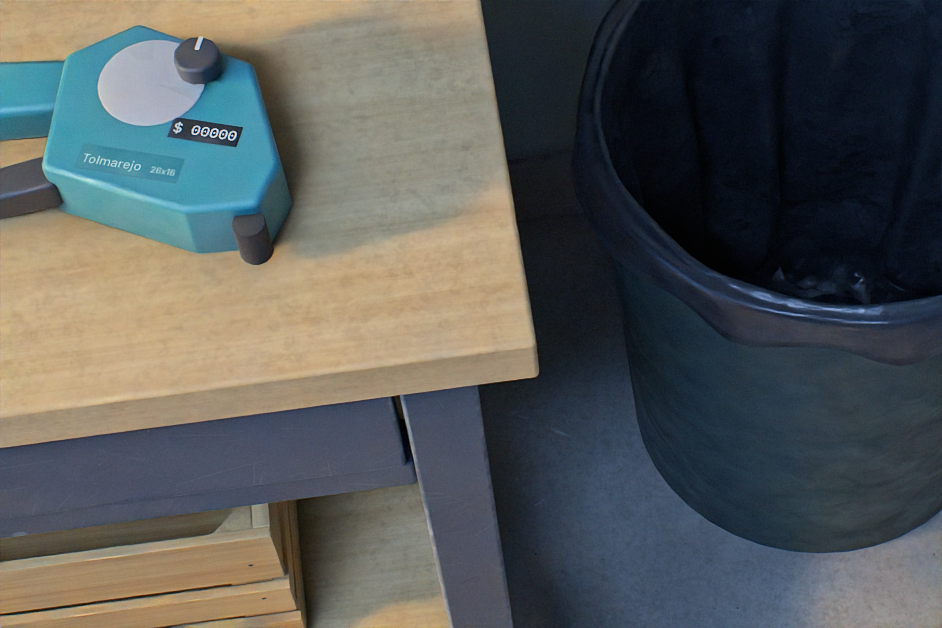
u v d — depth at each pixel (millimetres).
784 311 1524
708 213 1970
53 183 1109
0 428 1088
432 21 1184
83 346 1093
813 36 1802
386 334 1085
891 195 1971
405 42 1178
